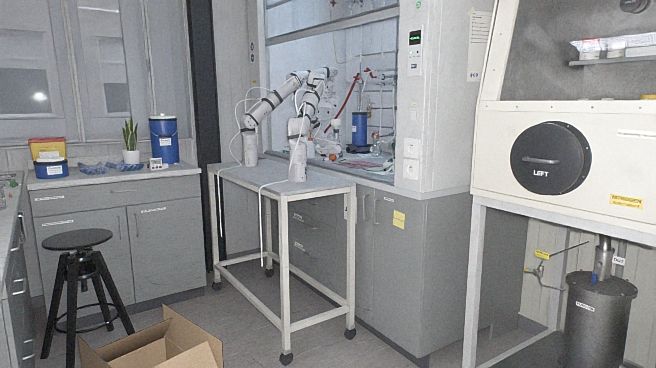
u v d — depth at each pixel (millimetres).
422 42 1719
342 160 2797
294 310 2688
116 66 2687
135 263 2544
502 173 1561
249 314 2641
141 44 2744
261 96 3076
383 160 2810
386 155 3053
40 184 2191
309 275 2830
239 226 3448
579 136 1320
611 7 1869
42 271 2288
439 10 1718
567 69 1906
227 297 2867
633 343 2012
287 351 2117
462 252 2080
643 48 1667
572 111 1330
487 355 2224
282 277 2035
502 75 1545
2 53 2387
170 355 1821
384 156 3002
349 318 2325
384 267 2153
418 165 1825
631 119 1206
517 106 1480
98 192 2370
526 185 1433
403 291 2052
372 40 3167
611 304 1705
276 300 2821
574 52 1913
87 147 2758
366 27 3207
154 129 2729
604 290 1717
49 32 2485
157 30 2783
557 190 1348
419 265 1938
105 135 2717
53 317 2171
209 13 2971
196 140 3127
